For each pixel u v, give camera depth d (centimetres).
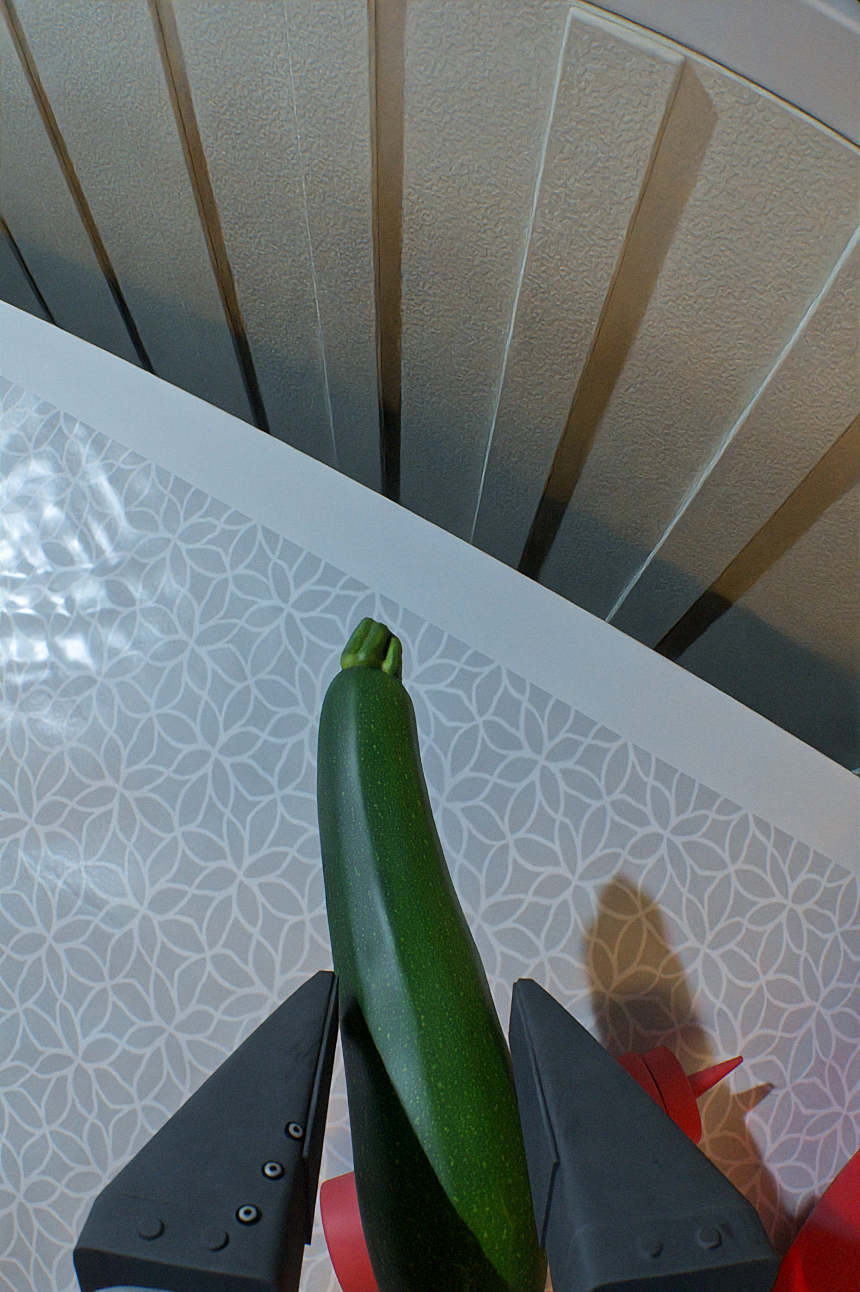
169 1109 32.1
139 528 39.7
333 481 41.0
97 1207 10.6
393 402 64.1
